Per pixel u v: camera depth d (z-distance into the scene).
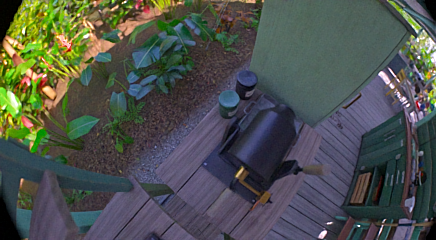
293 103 0.747
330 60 0.418
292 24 0.421
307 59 0.494
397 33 0.130
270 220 0.515
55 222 0.064
